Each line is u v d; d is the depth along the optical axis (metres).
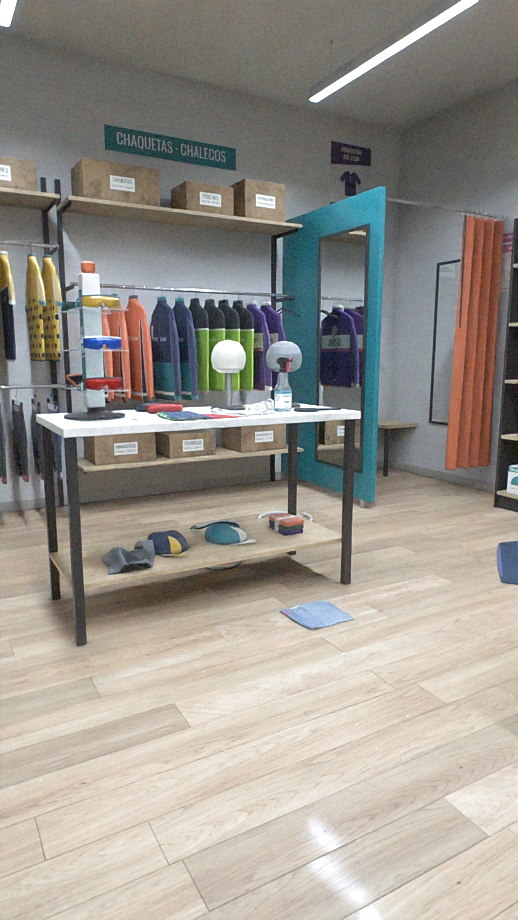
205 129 4.410
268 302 4.453
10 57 3.739
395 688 1.964
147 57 3.969
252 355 4.275
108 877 1.254
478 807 1.449
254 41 3.762
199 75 4.225
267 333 4.256
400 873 1.265
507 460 4.245
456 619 2.472
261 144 4.642
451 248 4.898
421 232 5.168
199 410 2.739
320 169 4.928
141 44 3.801
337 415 2.639
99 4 3.365
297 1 3.333
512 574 2.958
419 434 5.391
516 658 2.157
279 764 1.600
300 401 4.820
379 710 1.843
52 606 2.592
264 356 4.307
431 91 4.477
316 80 4.300
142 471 4.572
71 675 2.038
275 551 2.660
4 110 3.766
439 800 1.472
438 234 5.005
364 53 3.455
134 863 1.289
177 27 3.602
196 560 2.523
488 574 2.975
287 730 1.744
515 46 3.818
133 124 4.157
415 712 1.833
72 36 3.707
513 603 2.631
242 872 1.267
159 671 2.065
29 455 4.153
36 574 2.965
